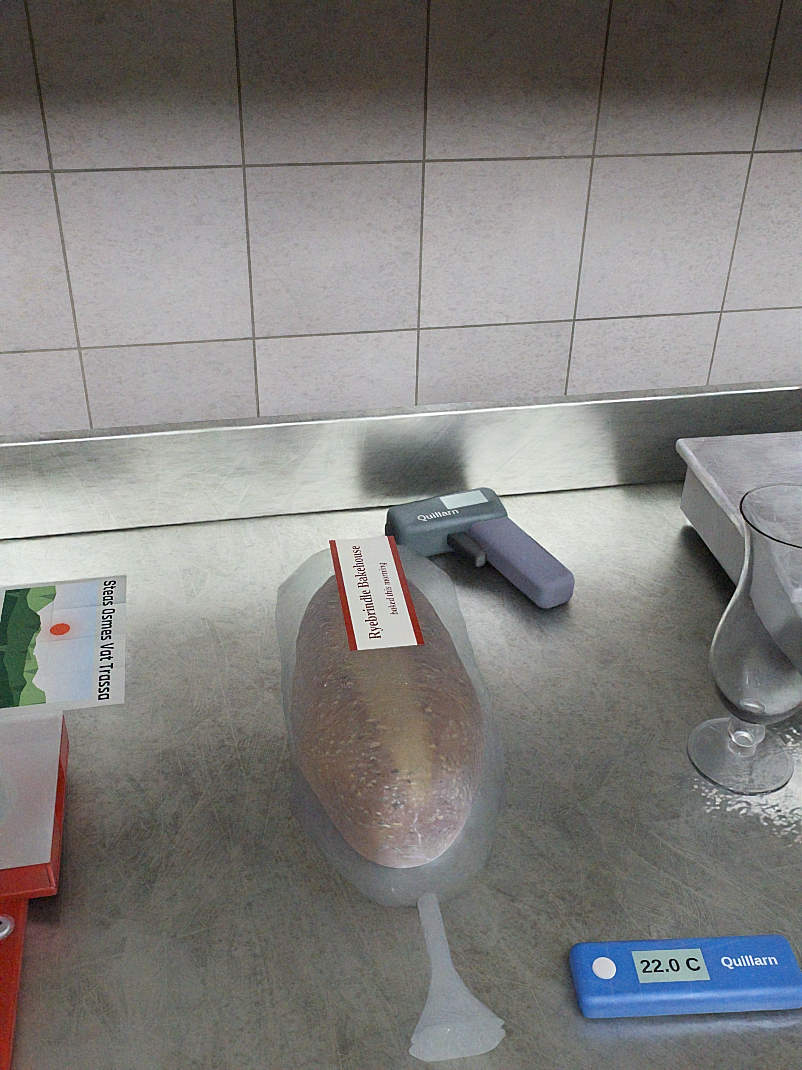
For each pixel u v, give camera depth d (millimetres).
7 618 881
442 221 943
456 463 1029
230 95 851
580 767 757
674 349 1062
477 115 899
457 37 862
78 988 604
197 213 895
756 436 1002
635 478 1083
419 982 613
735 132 953
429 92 881
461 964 623
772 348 1085
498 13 859
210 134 864
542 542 997
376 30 847
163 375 967
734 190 983
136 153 860
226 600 910
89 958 620
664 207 978
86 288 910
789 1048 585
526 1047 582
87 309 920
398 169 910
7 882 627
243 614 894
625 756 768
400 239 944
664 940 619
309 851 689
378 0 835
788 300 1059
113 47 815
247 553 969
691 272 1020
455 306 989
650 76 911
